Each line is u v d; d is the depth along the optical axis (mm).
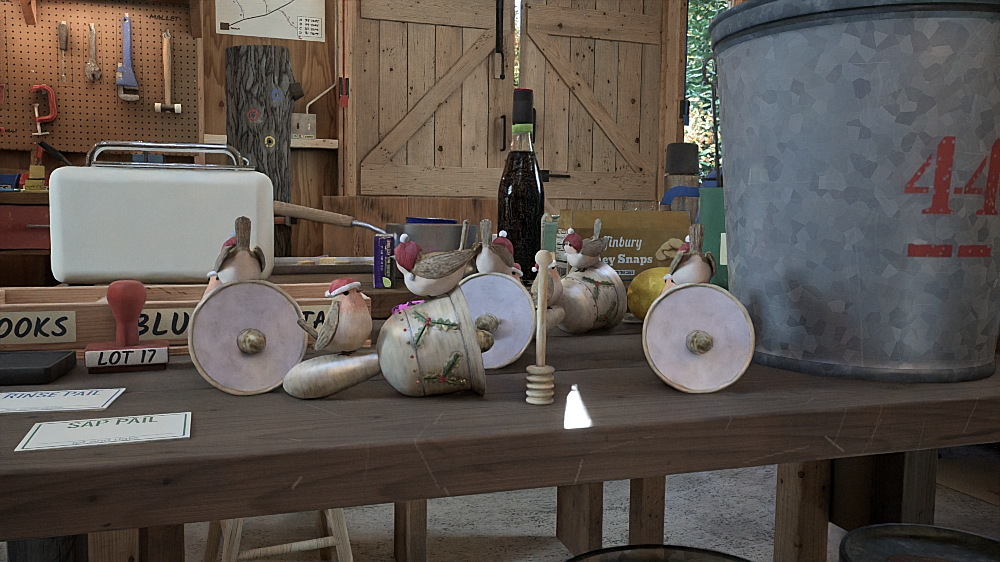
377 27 3568
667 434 517
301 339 599
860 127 628
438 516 2187
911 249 630
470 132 3740
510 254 701
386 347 552
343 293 553
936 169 619
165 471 423
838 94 633
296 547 1615
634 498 1876
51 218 935
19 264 3193
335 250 2464
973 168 623
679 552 895
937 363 647
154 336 711
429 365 546
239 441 457
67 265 938
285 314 596
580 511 1902
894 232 631
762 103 683
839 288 653
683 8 3925
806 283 669
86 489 412
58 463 413
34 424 486
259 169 2806
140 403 542
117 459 421
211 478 431
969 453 2849
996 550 924
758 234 704
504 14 3726
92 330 696
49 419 498
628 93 3976
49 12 3073
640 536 1849
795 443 549
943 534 960
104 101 3156
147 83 3199
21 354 648
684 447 522
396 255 563
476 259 700
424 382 551
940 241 629
